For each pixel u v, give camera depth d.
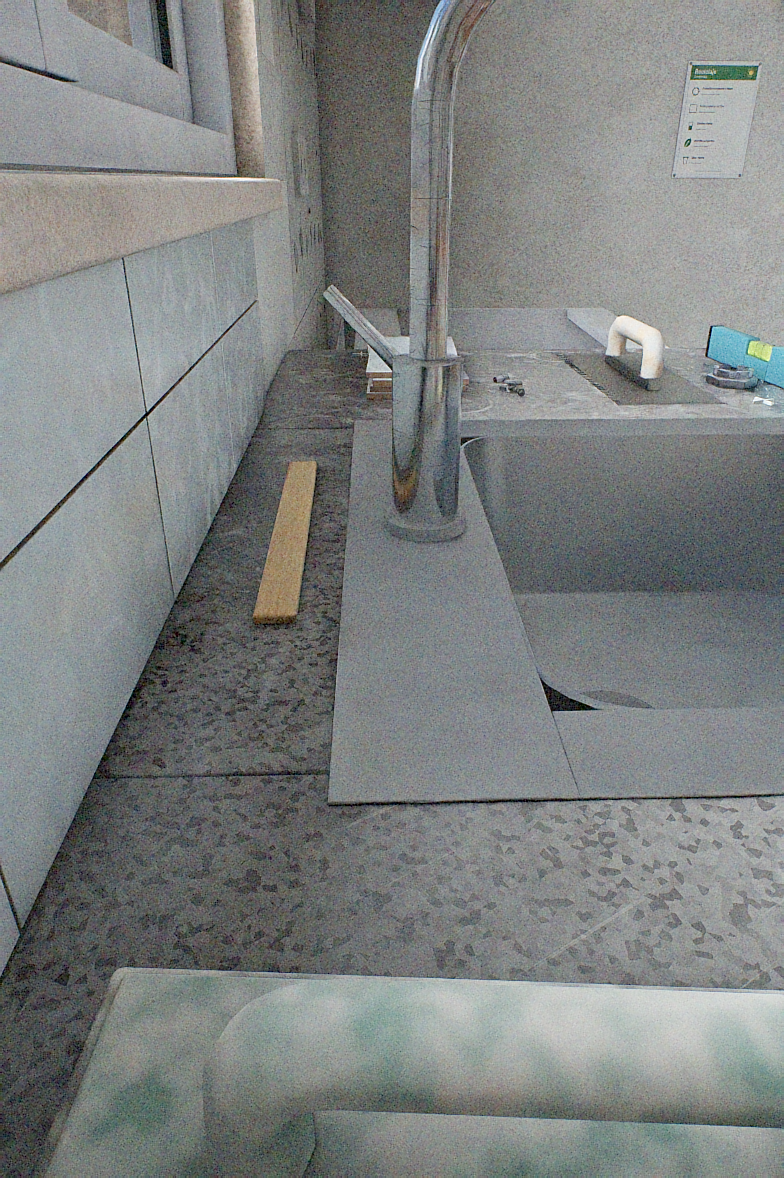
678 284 1.903
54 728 0.251
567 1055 0.135
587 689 0.613
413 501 0.468
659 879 0.248
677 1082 0.134
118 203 0.297
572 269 1.879
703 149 1.765
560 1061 0.135
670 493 0.703
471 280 1.883
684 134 1.750
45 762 0.244
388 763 0.294
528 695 0.333
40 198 0.227
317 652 0.366
